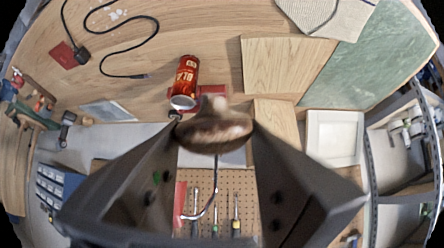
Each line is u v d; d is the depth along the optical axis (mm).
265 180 74
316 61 285
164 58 314
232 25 239
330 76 346
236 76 383
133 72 348
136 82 391
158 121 674
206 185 571
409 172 488
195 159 637
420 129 389
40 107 361
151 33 244
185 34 256
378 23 155
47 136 743
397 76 268
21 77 211
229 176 580
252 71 338
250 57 296
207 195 556
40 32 131
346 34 201
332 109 532
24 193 526
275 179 62
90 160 653
